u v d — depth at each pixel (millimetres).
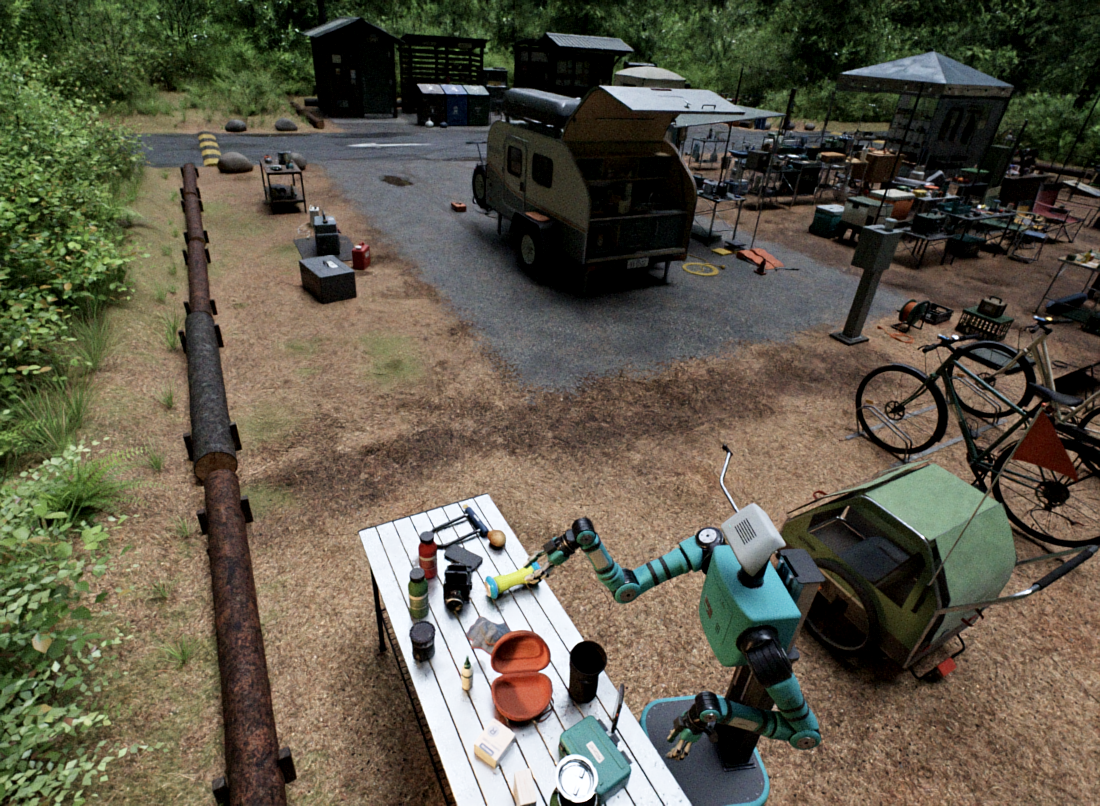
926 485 2857
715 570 1851
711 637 1878
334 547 3387
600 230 6770
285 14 22529
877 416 4601
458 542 2502
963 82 14697
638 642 2985
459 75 21063
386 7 27471
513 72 24574
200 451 3702
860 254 5950
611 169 7003
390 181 11275
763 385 5374
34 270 4913
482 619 2169
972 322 6652
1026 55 33681
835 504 2913
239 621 2726
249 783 2155
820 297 7446
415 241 8254
